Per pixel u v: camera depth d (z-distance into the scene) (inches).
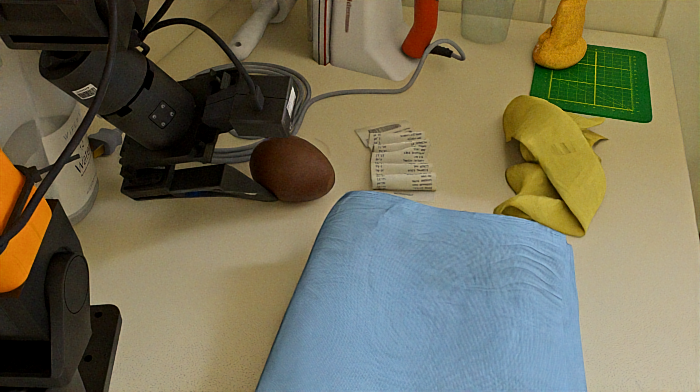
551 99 30.16
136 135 20.61
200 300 20.48
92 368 17.95
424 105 29.85
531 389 16.15
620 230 23.26
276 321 19.85
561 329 17.90
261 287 20.94
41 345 15.14
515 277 18.52
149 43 31.72
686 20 35.14
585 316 20.12
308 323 17.54
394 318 18.05
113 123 20.15
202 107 21.27
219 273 21.41
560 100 30.09
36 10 15.78
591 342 19.34
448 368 16.81
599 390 18.04
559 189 23.37
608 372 18.51
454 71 32.43
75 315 14.67
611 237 22.96
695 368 18.65
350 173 25.75
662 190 25.09
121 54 18.79
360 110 29.46
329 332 17.21
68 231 14.95
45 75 18.50
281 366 16.62
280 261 21.87
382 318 17.94
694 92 37.19
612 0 35.62
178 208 23.97
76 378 15.79
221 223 23.34
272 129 19.81
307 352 16.76
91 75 18.28
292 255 22.10
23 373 14.31
